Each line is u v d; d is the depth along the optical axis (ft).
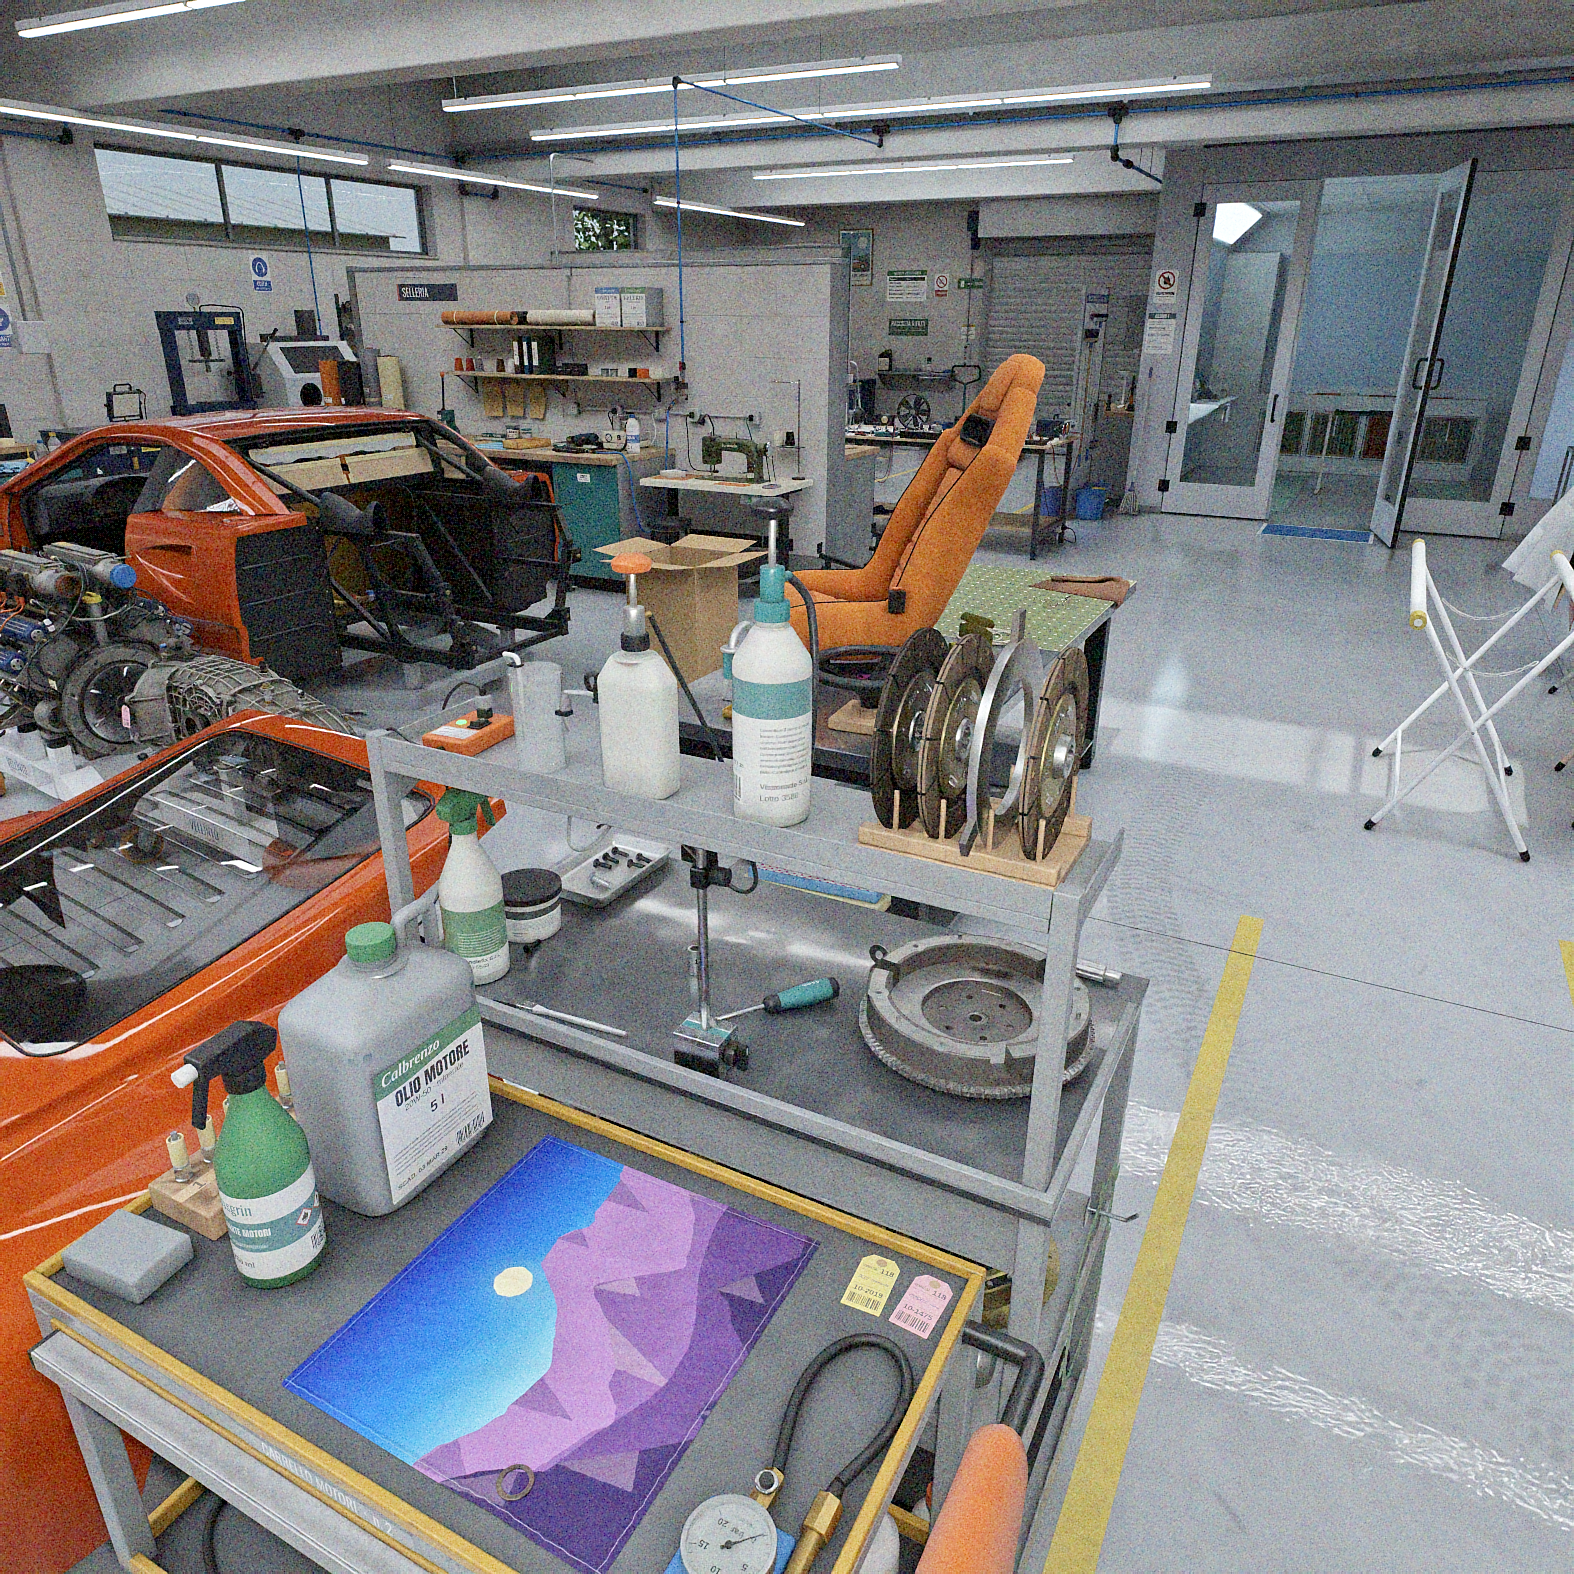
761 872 10.653
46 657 12.050
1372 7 25.164
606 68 34.383
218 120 29.840
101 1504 4.012
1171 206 32.640
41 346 21.798
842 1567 2.785
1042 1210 3.749
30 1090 5.975
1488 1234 7.590
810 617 3.963
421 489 18.144
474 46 19.259
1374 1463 6.067
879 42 30.493
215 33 21.762
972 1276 3.632
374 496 17.407
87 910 11.589
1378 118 25.775
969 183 41.207
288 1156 3.505
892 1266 3.716
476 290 26.549
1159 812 14.033
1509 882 12.339
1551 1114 8.740
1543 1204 7.850
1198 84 25.476
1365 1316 6.960
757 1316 3.526
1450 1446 6.161
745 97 32.399
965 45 29.533
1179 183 32.352
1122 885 12.224
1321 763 15.610
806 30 17.268
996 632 12.220
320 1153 3.880
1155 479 35.361
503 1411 3.216
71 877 12.262
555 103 35.247
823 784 4.391
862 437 29.447
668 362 24.807
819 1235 3.842
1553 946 11.084
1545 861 12.823
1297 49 26.047
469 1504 2.967
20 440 27.304
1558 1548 5.652
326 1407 3.225
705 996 4.362
